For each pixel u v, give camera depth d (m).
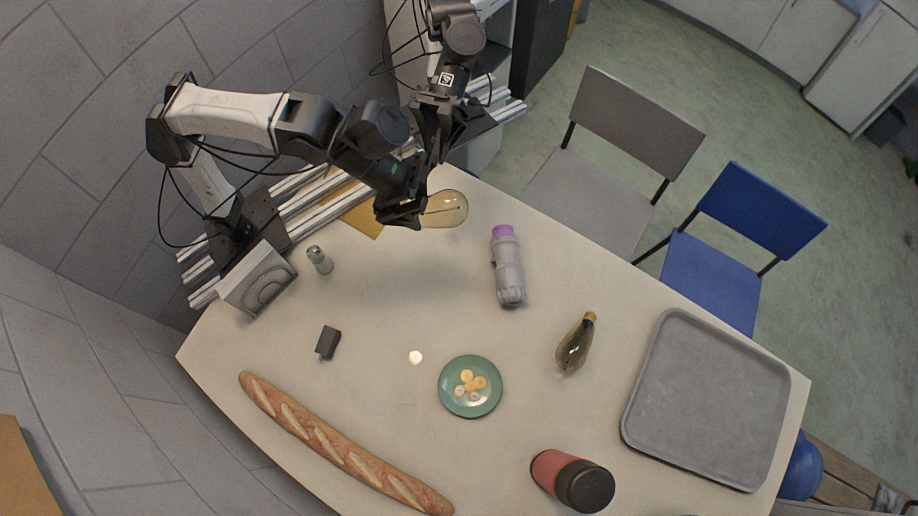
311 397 0.713
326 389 0.721
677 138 0.980
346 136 0.458
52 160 0.453
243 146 0.947
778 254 0.985
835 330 1.461
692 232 1.694
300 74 0.989
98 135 0.531
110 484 0.273
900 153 2.083
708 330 0.751
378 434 0.688
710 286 1.112
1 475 0.146
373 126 0.443
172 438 0.480
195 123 0.425
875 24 1.340
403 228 0.865
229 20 0.678
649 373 0.727
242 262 0.693
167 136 0.421
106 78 0.489
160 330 0.872
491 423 0.699
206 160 0.555
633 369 0.736
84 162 0.525
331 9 0.933
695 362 0.732
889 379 1.312
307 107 0.449
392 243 0.850
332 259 0.835
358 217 0.876
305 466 0.655
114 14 0.432
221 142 0.867
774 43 2.066
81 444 0.282
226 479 0.501
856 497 0.777
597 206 1.226
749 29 2.129
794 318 1.502
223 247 0.796
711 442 0.658
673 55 2.271
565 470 0.470
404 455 0.672
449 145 0.644
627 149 1.126
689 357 0.737
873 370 1.347
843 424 1.251
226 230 0.711
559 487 0.455
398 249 0.844
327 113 0.466
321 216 0.844
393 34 1.134
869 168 1.960
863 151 2.033
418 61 1.191
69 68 0.407
